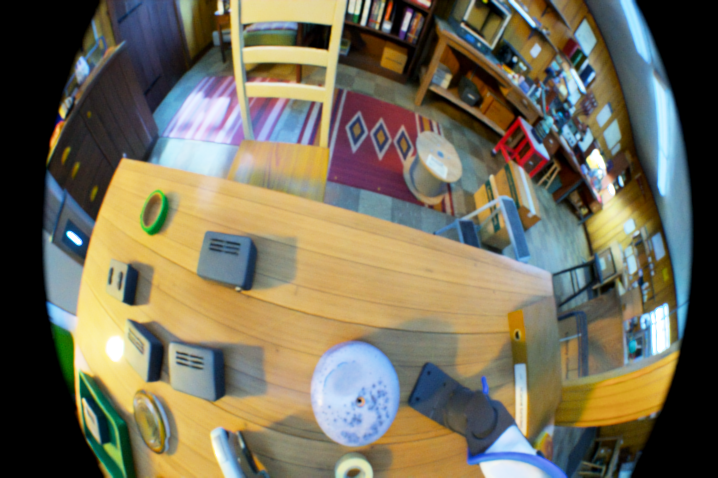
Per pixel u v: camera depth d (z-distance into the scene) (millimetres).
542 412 254
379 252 340
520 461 85
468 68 1852
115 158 479
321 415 169
